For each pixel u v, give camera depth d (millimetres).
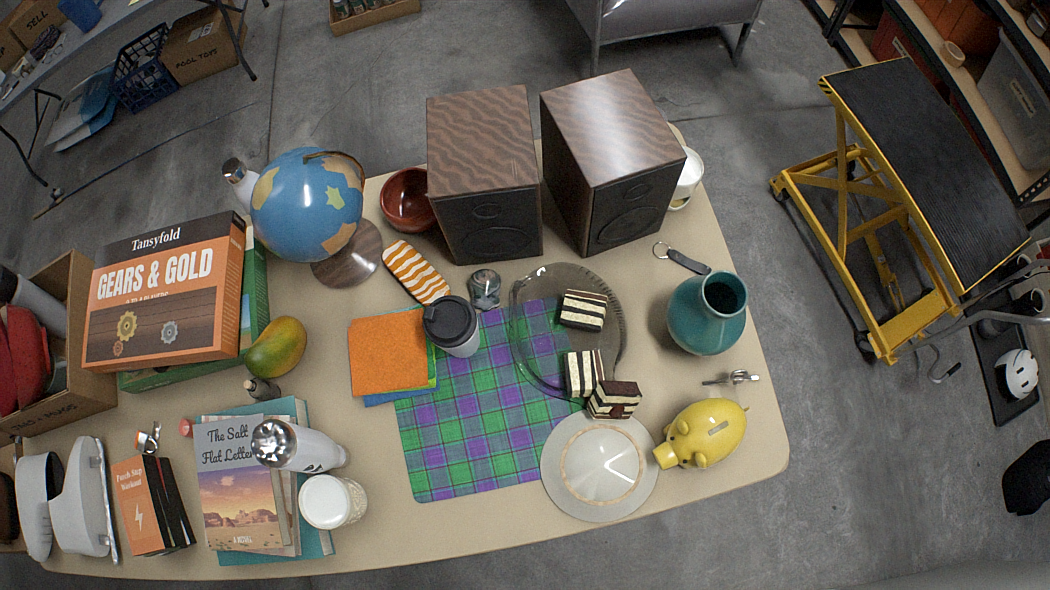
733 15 1719
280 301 993
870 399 1641
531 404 928
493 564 1525
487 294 952
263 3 2252
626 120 792
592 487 849
